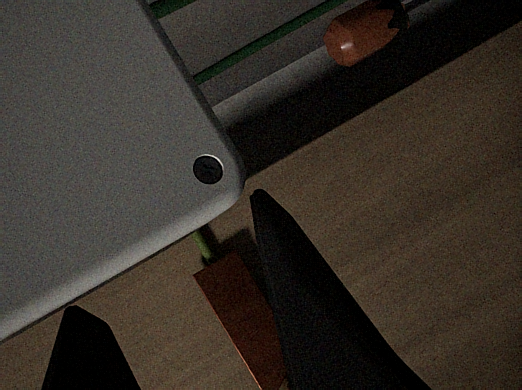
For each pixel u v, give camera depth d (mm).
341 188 427
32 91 100
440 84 442
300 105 508
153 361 403
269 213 113
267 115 504
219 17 265
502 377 425
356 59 387
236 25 289
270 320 400
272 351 398
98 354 138
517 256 435
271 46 365
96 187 99
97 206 99
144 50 108
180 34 258
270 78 508
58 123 100
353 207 427
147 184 103
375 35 384
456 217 433
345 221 425
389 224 428
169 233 102
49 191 97
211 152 108
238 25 291
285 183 424
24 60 101
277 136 503
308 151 428
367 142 432
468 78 445
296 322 93
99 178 100
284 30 331
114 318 404
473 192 436
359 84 515
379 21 381
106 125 103
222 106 501
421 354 421
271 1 284
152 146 104
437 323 424
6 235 93
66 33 104
